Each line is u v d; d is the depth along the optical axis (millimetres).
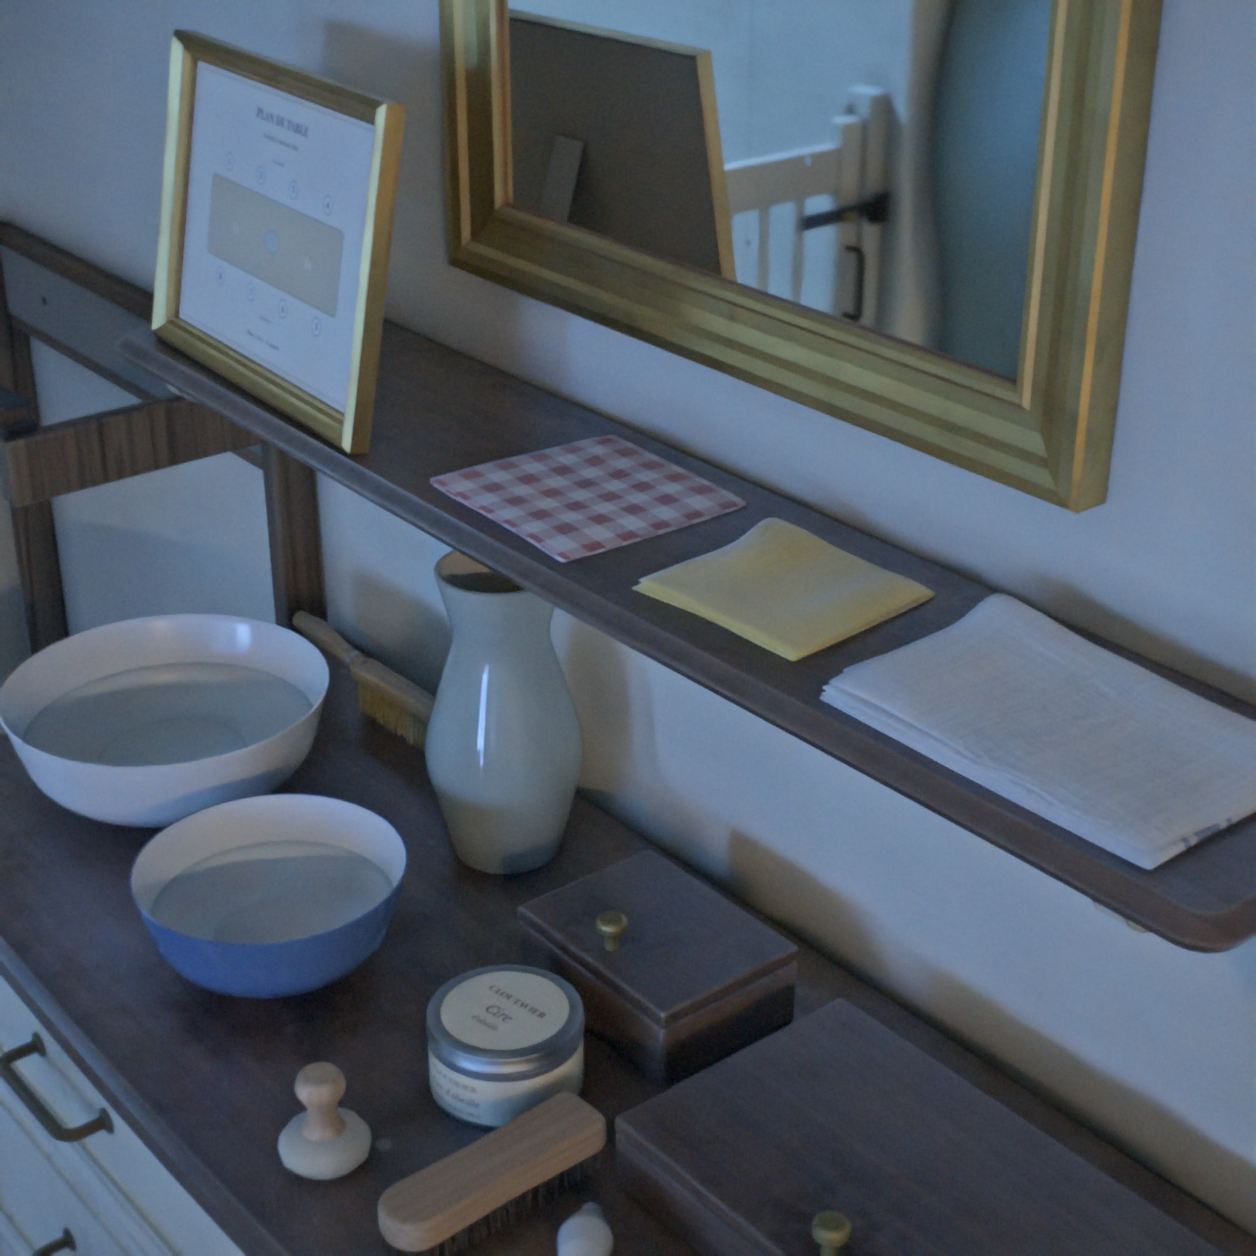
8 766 1794
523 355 1653
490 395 1615
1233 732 1106
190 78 1656
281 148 1559
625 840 1688
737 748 1577
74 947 1554
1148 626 1222
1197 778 1073
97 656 1811
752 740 1559
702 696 1594
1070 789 1059
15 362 2447
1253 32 1055
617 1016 1426
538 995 1400
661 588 1286
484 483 1441
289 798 1588
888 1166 1260
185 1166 1346
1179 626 1204
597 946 1448
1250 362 1114
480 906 1603
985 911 1408
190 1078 1417
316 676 1767
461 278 1692
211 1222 1465
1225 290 1113
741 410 1460
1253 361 1112
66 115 2197
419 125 1676
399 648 1953
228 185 1633
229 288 1649
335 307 1518
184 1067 1427
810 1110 1307
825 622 1242
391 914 1487
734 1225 1225
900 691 1149
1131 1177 1329
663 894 1506
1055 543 1262
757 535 1343
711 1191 1240
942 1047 1447
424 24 1630
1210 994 1267
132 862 1658
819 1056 1355
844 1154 1270
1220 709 1133
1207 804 1053
